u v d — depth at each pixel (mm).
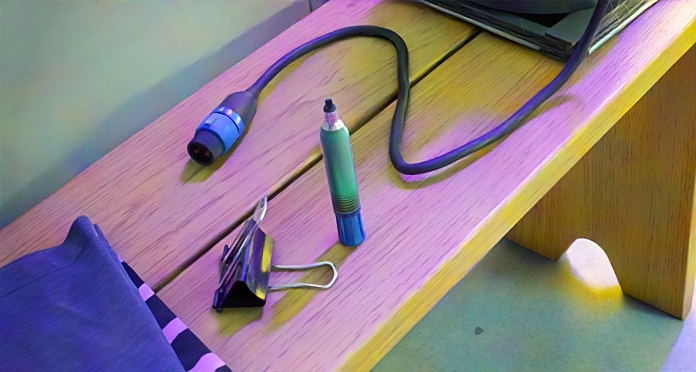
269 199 698
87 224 636
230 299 618
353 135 737
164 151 733
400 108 744
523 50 805
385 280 631
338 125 596
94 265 618
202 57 830
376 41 824
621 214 1132
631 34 816
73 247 636
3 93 683
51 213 689
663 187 1071
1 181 707
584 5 804
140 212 686
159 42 786
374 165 711
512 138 726
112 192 702
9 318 595
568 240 1212
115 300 597
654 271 1153
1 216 718
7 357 572
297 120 752
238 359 589
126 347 574
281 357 589
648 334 1161
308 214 677
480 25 824
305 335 600
